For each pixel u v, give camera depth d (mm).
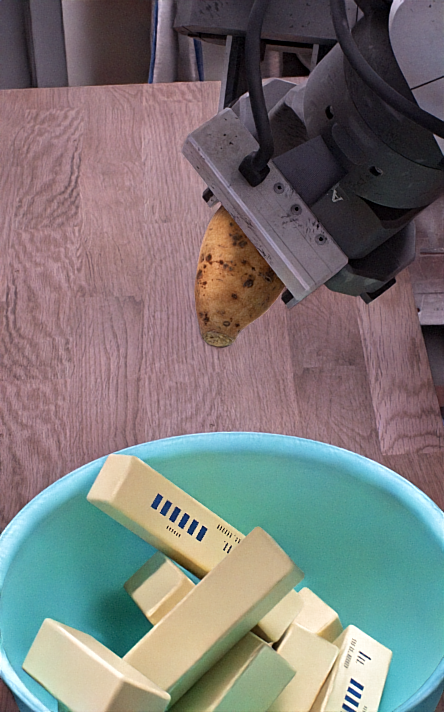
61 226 1641
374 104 827
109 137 1777
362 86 830
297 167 849
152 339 1491
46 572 1117
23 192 1693
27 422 1403
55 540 1120
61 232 1633
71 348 1483
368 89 827
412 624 1113
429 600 1097
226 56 1001
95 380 1446
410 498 1105
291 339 1486
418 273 2314
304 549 1170
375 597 1143
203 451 1154
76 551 1138
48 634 1032
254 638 1037
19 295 1550
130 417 1405
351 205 901
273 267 853
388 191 865
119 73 2723
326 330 1495
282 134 910
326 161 860
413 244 948
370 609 1144
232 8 989
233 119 840
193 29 1008
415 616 1111
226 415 1404
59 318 1519
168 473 1156
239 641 1044
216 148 836
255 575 1020
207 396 1424
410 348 1471
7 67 2832
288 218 836
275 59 2042
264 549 1022
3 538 1079
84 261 1592
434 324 2367
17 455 1369
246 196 835
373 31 825
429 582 1097
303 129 897
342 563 1159
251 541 1025
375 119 832
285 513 1169
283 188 837
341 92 845
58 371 1457
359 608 1150
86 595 1146
